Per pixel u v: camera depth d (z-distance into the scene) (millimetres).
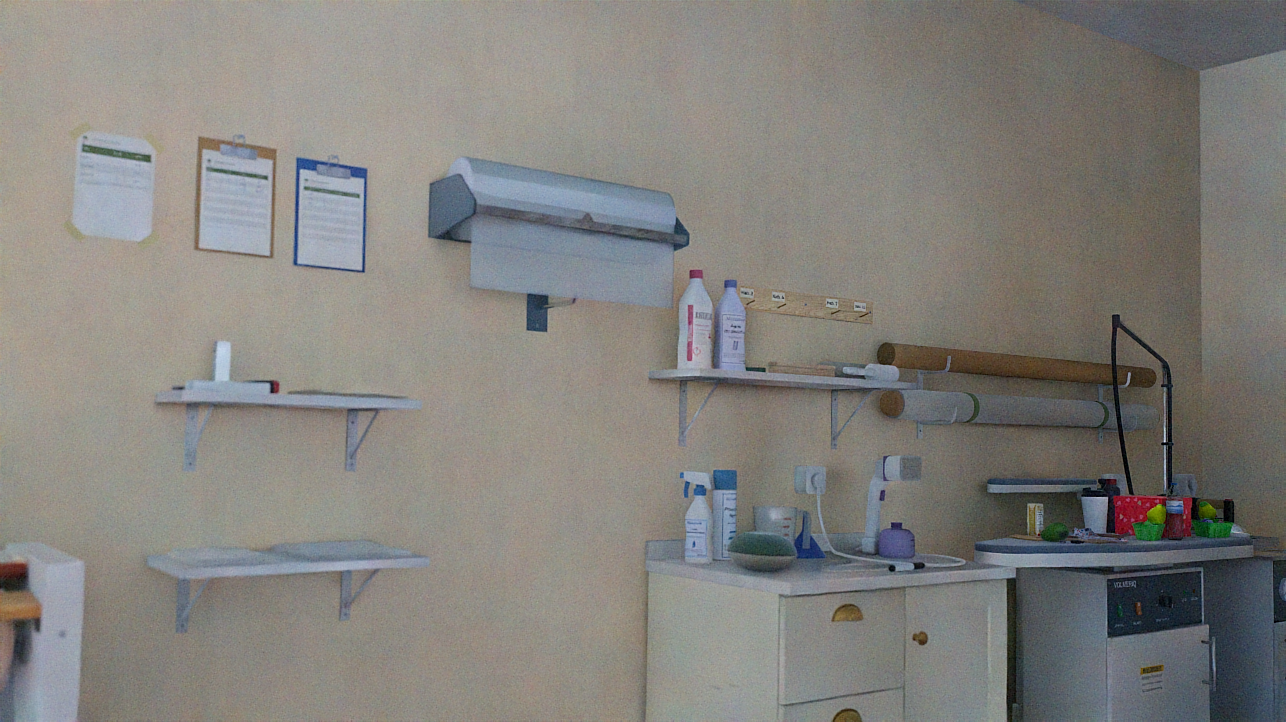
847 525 3571
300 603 2569
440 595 2767
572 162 3033
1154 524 3657
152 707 2383
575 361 3015
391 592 2695
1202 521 3854
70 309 2322
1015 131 4138
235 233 2506
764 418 3390
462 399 2821
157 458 2407
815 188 3547
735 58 3378
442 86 2822
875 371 3416
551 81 3005
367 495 2670
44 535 2279
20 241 2275
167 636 2405
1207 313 4799
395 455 2714
